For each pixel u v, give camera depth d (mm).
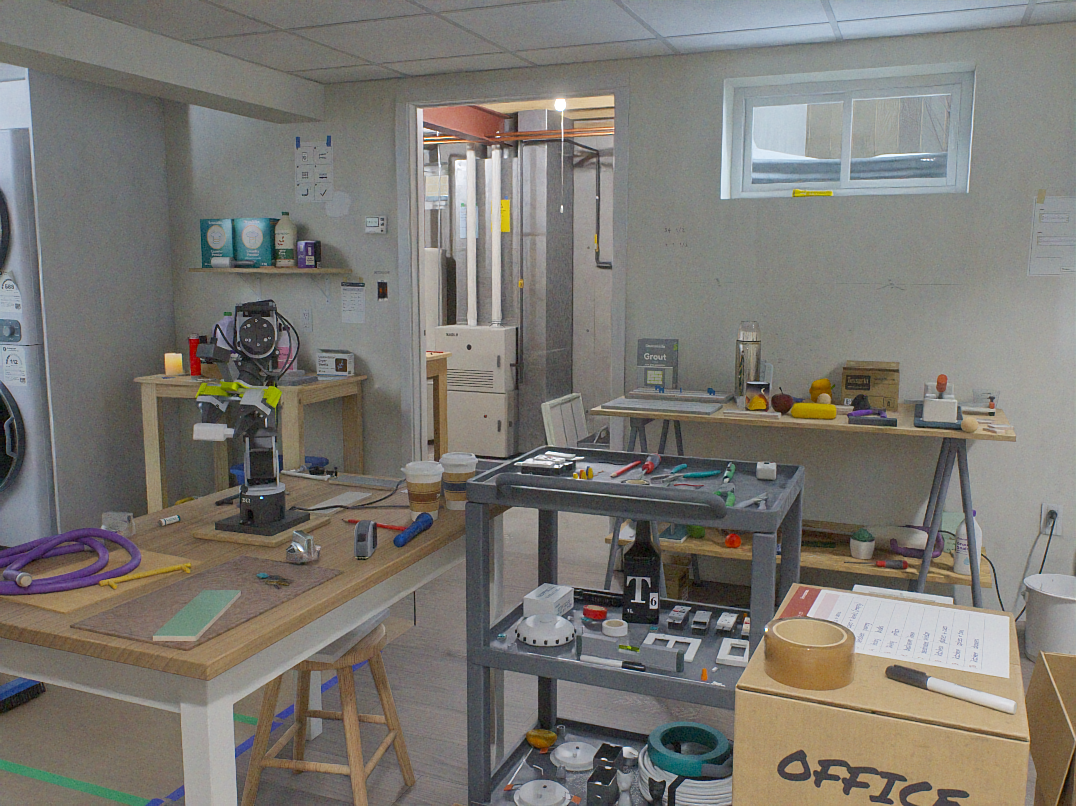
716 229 3778
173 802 2324
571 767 2198
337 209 4430
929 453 3585
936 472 3501
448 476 2169
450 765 2500
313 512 2132
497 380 6377
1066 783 1639
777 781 1067
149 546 1894
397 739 2361
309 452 4672
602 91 3910
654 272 3897
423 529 1990
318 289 4528
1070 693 1942
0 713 2782
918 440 3594
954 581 3100
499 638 2067
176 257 4829
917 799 1006
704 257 3811
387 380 4449
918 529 3459
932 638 1202
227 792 1452
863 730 1020
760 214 3706
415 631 3419
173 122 4725
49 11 3010
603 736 2351
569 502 1846
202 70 3647
